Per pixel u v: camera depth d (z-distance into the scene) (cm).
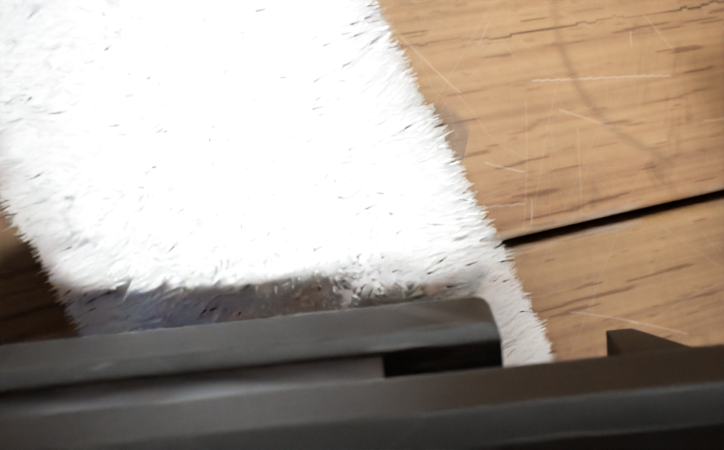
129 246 13.5
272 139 13.4
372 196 14.0
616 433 8.8
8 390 10.5
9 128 14.0
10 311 18.0
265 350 10.4
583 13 22.7
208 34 13.2
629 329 16.1
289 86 13.4
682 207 23.6
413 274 14.2
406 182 14.6
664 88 23.4
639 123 23.1
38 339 18.2
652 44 23.3
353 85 14.0
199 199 13.3
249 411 9.1
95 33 13.0
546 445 8.8
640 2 23.2
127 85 12.9
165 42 13.0
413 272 14.0
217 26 13.1
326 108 13.8
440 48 21.3
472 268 15.0
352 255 13.6
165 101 13.2
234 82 13.3
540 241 22.1
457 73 21.5
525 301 16.5
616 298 22.6
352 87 14.0
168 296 13.6
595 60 22.7
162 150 13.2
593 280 22.4
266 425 8.8
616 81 22.9
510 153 21.8
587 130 22.6
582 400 8.7
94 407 10.1
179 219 13.4
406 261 14.0
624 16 23.1
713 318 23.5
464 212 15.2
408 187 14.5
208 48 13.1
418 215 14.5
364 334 10.4
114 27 12.8
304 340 10.4
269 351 10.4
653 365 9.1
